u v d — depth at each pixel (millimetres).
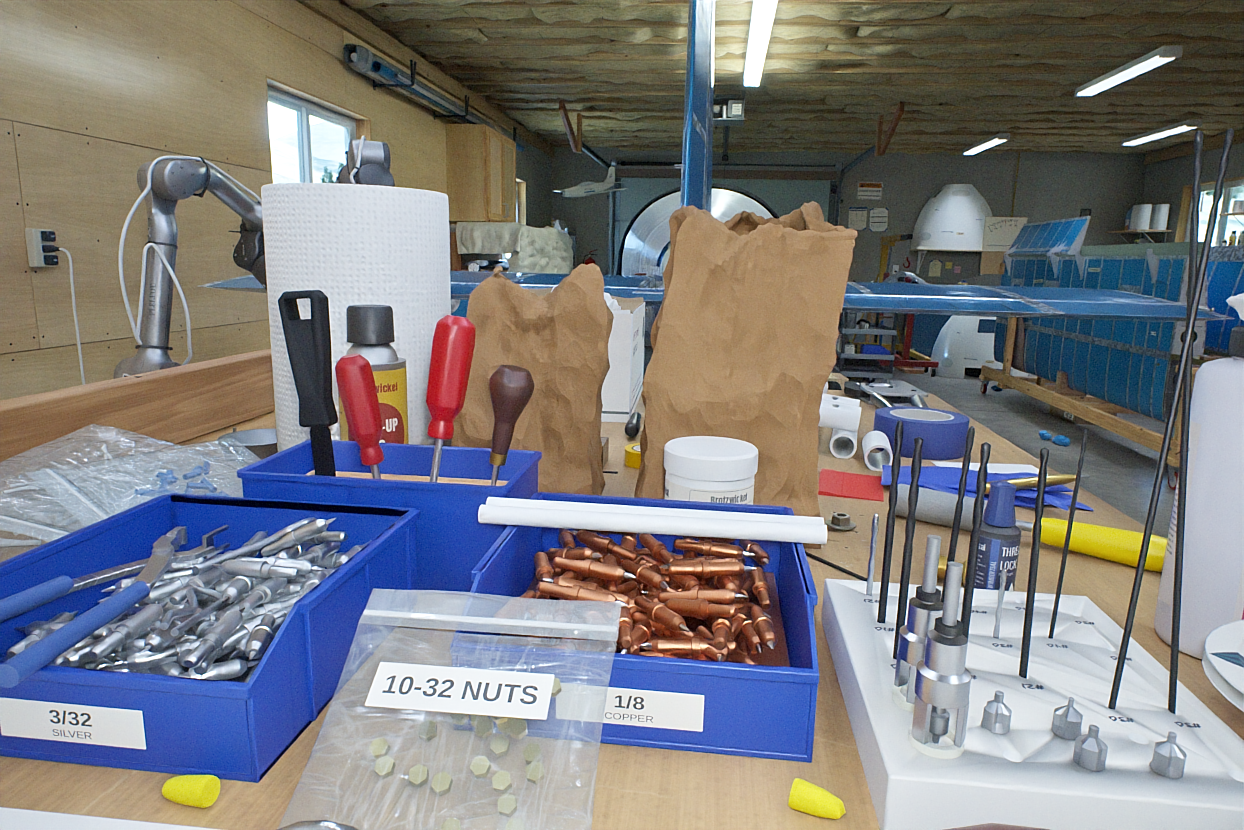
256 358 1161
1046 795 330
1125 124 7617
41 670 368
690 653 424
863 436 1147
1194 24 4504
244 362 1132
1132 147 8949
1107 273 5237
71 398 830
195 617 412
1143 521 3725
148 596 471
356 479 565
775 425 677
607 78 6204
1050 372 6081
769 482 684
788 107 7283
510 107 7687
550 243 6806
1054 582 630
